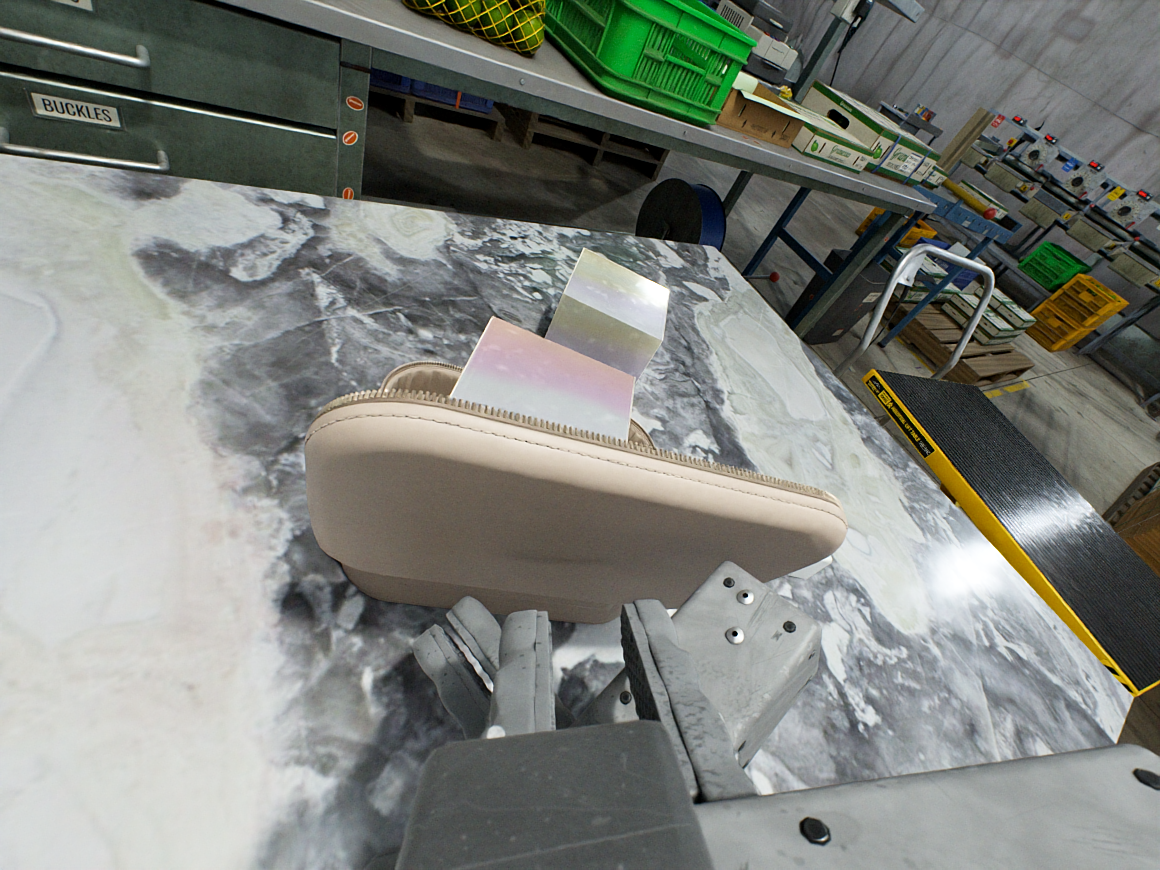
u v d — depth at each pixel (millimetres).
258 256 481
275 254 491
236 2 569
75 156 599
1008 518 966
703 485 179
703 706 113
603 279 508
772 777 361
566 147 3126
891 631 504
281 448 369
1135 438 4183
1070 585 900
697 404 619
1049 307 4865
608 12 814
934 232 4750
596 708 174
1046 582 879
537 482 166
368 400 152
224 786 247
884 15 7537
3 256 376
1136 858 68
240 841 238
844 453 687
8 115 576
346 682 294
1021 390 3745
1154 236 5779
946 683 489
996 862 68
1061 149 5239
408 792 274
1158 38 5554
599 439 169
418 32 678
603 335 486
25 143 599
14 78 557
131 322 384
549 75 803
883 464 711
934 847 70
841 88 8176
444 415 150
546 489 170
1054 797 77
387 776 275
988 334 3493
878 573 554
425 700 305
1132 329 6074
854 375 2695
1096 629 841
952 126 7091
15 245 386
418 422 148
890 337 3068
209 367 387
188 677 268
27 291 367
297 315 454
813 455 652
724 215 1726
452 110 2517
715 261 939
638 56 833
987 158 5583
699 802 93
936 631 532
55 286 378
